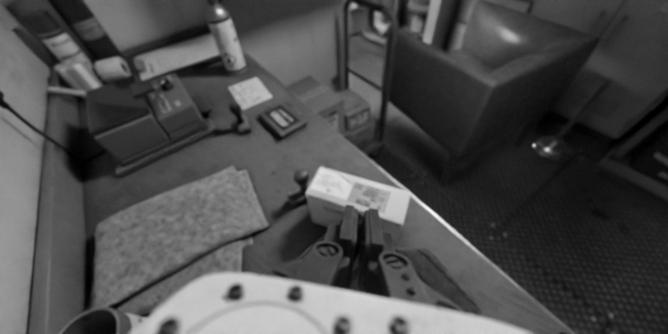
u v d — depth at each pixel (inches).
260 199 19.11
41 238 15.27
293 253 16.20
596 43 45.25
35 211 16.75
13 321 11.92
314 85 51.91
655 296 43.09
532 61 41.69
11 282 12.82
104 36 32.02
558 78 46.61
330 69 62.99
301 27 51.88
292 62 55.52
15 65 24.29
